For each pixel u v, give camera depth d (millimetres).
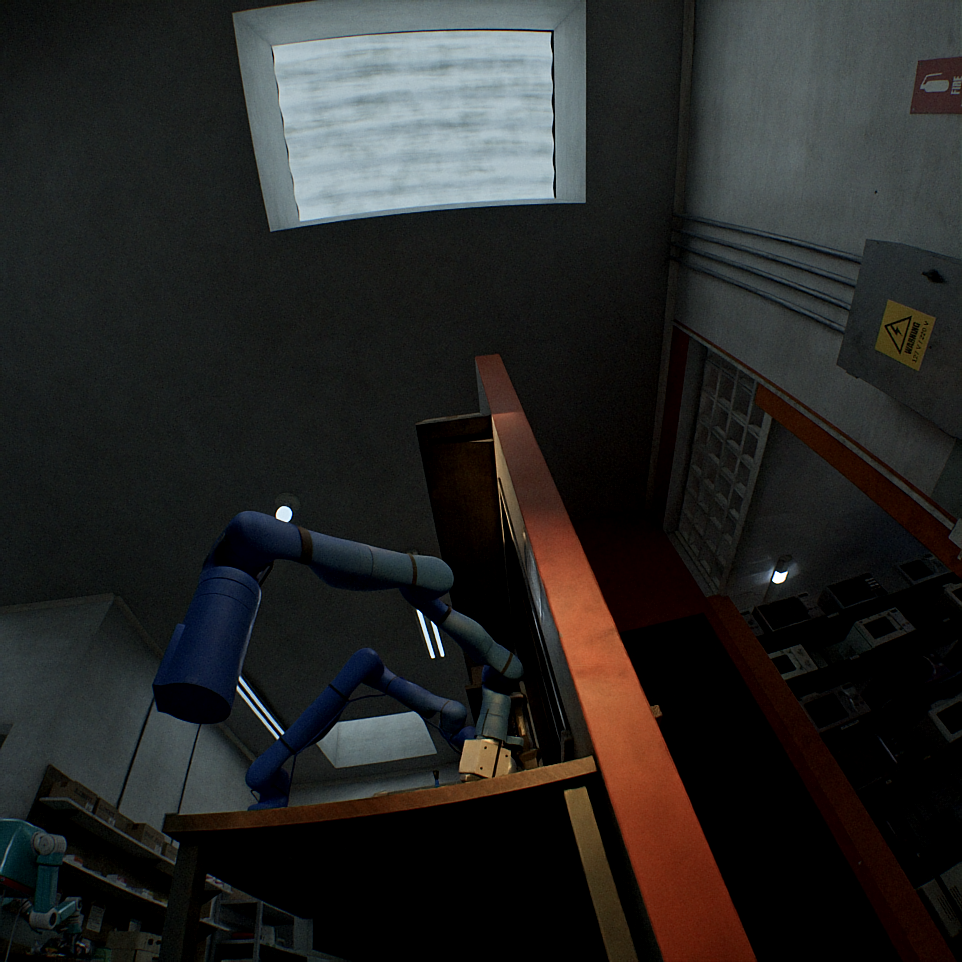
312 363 2461
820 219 1496
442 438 1780
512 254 2394
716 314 2303
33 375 2023
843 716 2863
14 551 2531
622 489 3466
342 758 4965
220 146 1762
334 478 2884
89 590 2866
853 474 1586
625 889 653
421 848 797
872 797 2538
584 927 1380
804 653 3318
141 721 2918
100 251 1833
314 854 734
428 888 987
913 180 1100
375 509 3082
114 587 2908
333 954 923
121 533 2699
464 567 2171
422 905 1091
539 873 1080
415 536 3280
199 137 1712
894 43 996
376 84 2258
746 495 2477
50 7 1188
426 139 2515
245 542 656
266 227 2023
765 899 1573
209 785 3545
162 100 1573
